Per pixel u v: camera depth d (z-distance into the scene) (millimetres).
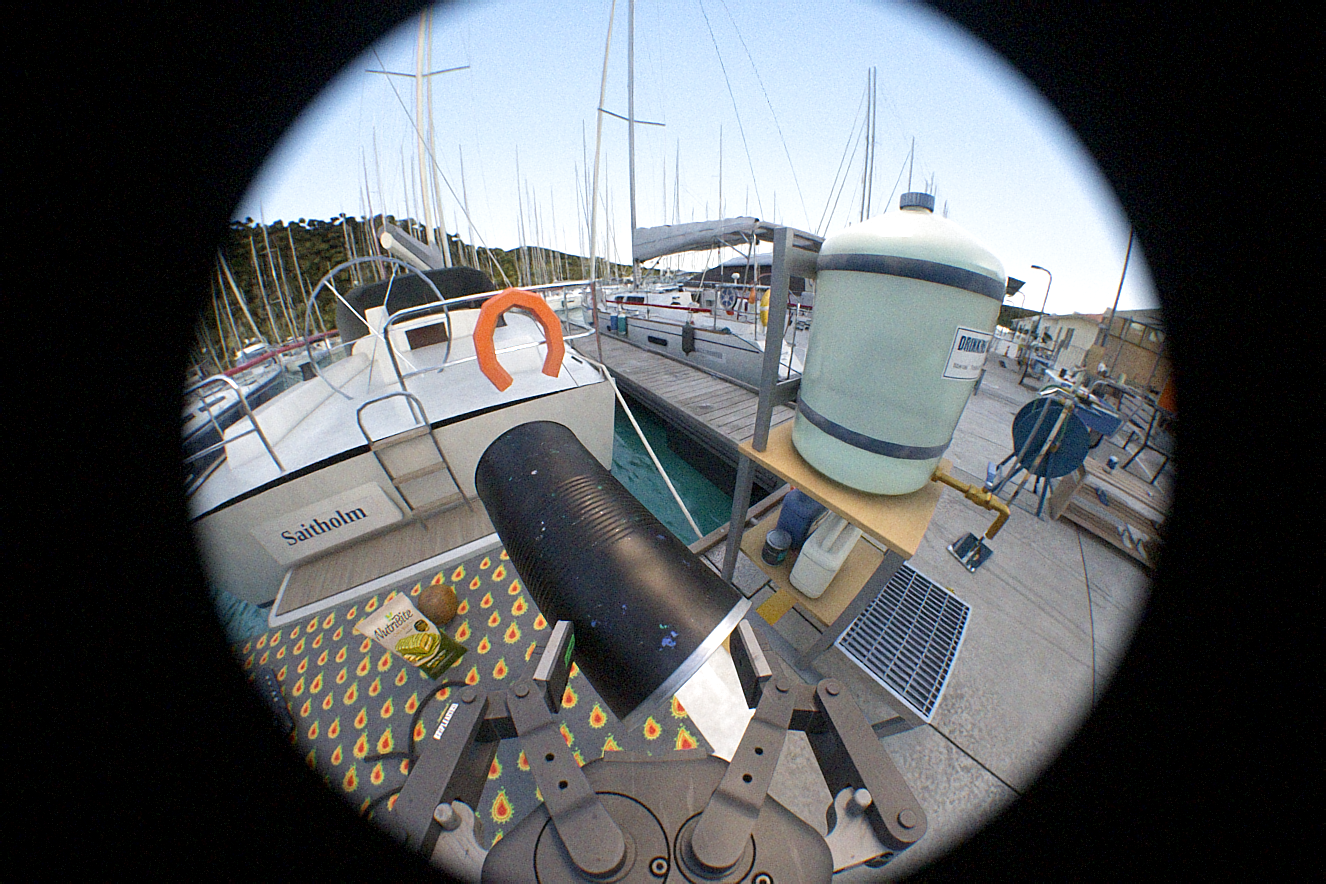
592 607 118
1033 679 486
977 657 645
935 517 1310
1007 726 404
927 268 301
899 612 649
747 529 1354
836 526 673
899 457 448
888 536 433
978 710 492
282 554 803
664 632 108
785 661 798
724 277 8872
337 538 1034
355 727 184
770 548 815
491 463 180
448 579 456
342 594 896
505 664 339
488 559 512
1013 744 348
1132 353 3495
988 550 1037
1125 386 1842
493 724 62
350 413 1353
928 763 418
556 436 204
